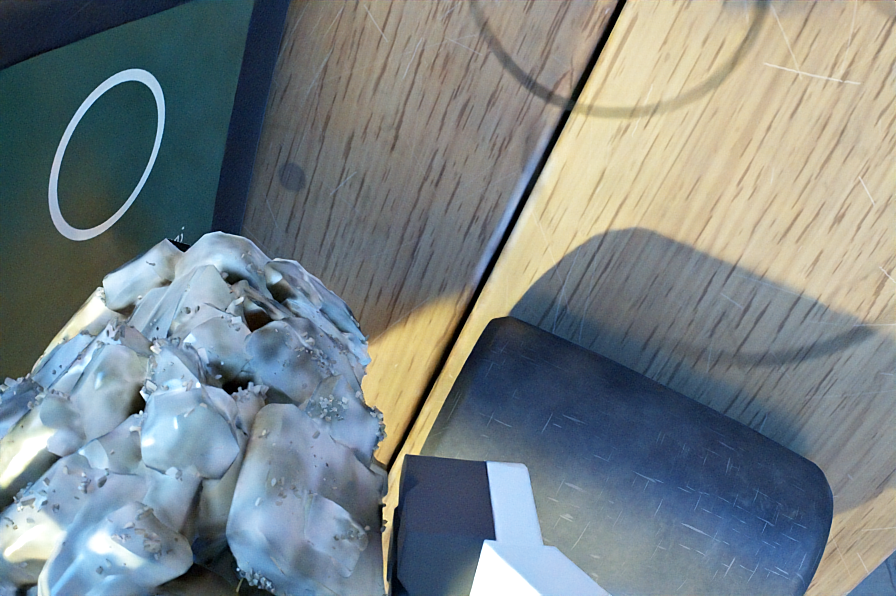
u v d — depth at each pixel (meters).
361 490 0.094
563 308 0.232
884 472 0.223
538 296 0.232
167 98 0.175
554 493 0.192
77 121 0.147
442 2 0.202
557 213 0.219
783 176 0.195
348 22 0.212
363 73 0.217
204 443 0.081
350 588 0.082
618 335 0.230
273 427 0.088
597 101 0.201
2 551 0.079
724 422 0.207
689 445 0.195
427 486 0.092
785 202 0.198
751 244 0.206
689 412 0.204
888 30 0.170
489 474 0.096
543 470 0.192
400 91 0.217
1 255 0.142
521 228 0.224
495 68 0.206
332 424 0.096
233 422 0.088
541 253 0.226
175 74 0.173
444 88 0.212
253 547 0.077
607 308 0.227
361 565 0.085
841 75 0.179
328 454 0.092
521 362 0.202
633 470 0.191
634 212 0.212
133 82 0.159
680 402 0.207
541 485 0.193
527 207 0.222
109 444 0.081
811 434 0.225
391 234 0.238
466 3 0.200
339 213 0.241
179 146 0.190
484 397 0.197
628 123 0.201
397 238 0.238
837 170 0.190
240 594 0.094
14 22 0.119
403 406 0.268
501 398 0.196
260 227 0.252
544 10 0.195
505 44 0.202
